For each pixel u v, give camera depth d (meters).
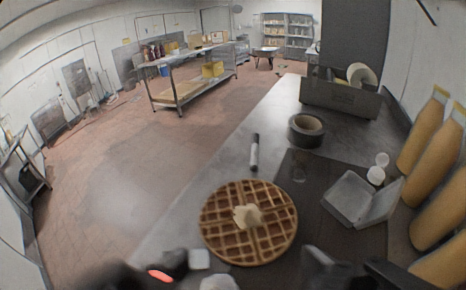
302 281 0.196
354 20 0.660
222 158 0.429
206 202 0.312
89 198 1.338
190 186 0.364
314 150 0.429
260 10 4.962
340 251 0.222
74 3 1.507
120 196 1.386
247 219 0.264
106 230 1.083
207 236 0.256
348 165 0.372
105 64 3.579
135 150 1.947
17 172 1.059
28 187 1.025
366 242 0.221
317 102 0.593
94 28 2.741
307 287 0.186
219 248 0.238
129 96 3.780
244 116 2.382
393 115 0.569
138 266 0.218
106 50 3.421
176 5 4.936
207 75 3.372
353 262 0.200
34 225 0.870
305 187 0.338
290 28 4.990
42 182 1.220
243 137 0.492
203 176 0.386
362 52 0.758
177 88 2.826
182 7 5.162
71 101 2.941
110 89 4.031
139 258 0.231
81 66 2.520
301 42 5.156
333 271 0.059
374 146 0.421
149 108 2.935
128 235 1.078
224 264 0.233
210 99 2.943
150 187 1.480
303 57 5.502
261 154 0.431
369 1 0.528
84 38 2.612
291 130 0.437
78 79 2.548
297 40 5.174
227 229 0.270
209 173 0.392
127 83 4.031
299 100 0.624
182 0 5.049
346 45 0.787
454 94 0.174
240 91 3.145
